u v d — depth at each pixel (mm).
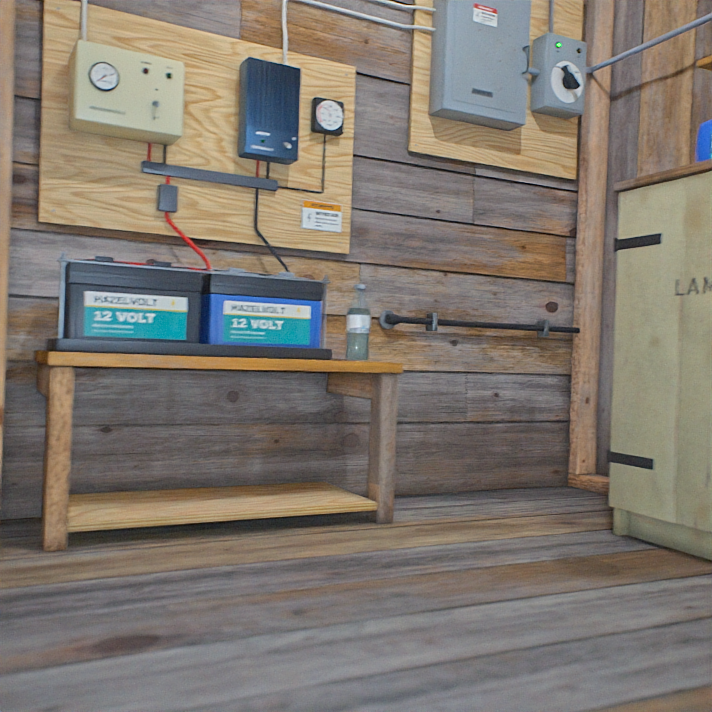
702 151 1887
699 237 1739
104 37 1973
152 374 2060
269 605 1318
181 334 1836
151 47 2026
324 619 1258
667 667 1119
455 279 2499
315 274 2271
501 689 1020
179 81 1941
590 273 2690
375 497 1994
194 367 1741
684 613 1364
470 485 2531
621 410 1925
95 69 1842
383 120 2366
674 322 1791
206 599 1341
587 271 2683
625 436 1911
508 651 1155
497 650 1154
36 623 1203
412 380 2430
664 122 2502
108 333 1760
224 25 2132
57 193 1926
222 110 2114
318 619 1257
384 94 2369
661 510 1808
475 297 2533
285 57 2182
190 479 2108
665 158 2492
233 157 2130
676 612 1368
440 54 2363
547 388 2678
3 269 1570
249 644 1142
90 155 1960
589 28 2696
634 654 1163
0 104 1564
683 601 1433
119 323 1771
